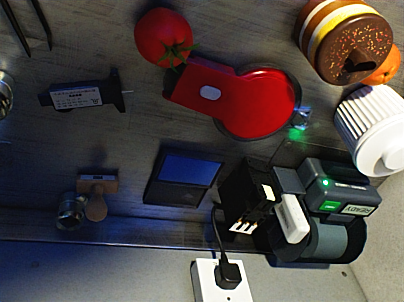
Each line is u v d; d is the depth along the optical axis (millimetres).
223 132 538
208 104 456
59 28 391
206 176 579
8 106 401
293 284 660
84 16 387
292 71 482
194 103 451
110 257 569
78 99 440
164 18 358
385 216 690
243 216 558
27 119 464
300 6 421
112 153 530
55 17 383
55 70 424
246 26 427
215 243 664
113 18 394
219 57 449
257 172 569
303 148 589
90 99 443
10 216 559
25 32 388
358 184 589
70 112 468
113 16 392
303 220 544
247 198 551
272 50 455
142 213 640
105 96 445
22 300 479
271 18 425
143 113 489
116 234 603
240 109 470
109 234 598
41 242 551
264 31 435
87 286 523
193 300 567
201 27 418
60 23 388
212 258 638
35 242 543
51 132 485
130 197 604
